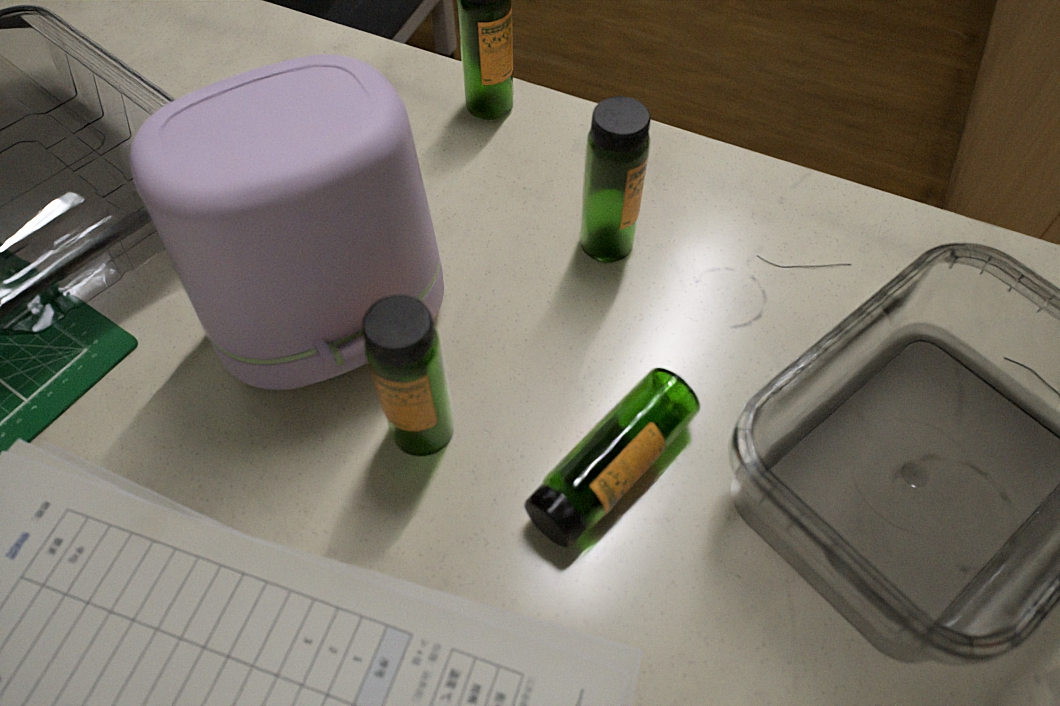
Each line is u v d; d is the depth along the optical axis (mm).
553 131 554
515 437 429
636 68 1960
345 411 438
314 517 406
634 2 2099
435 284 436
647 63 1970
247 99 358
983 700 359
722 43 2009
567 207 516
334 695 317
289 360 406
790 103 1892
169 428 433
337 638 329
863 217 511
